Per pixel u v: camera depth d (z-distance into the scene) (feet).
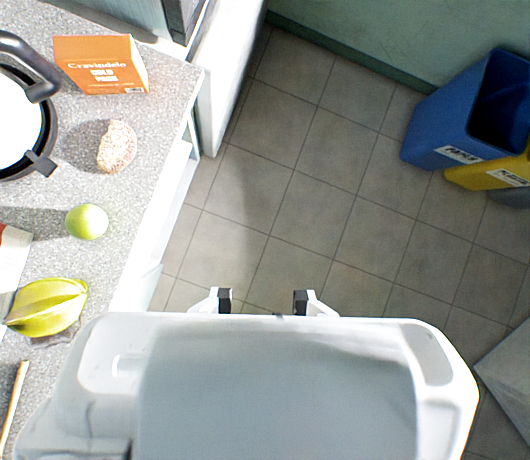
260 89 4.990
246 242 4.955
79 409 0.478
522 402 4.679
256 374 0.249
